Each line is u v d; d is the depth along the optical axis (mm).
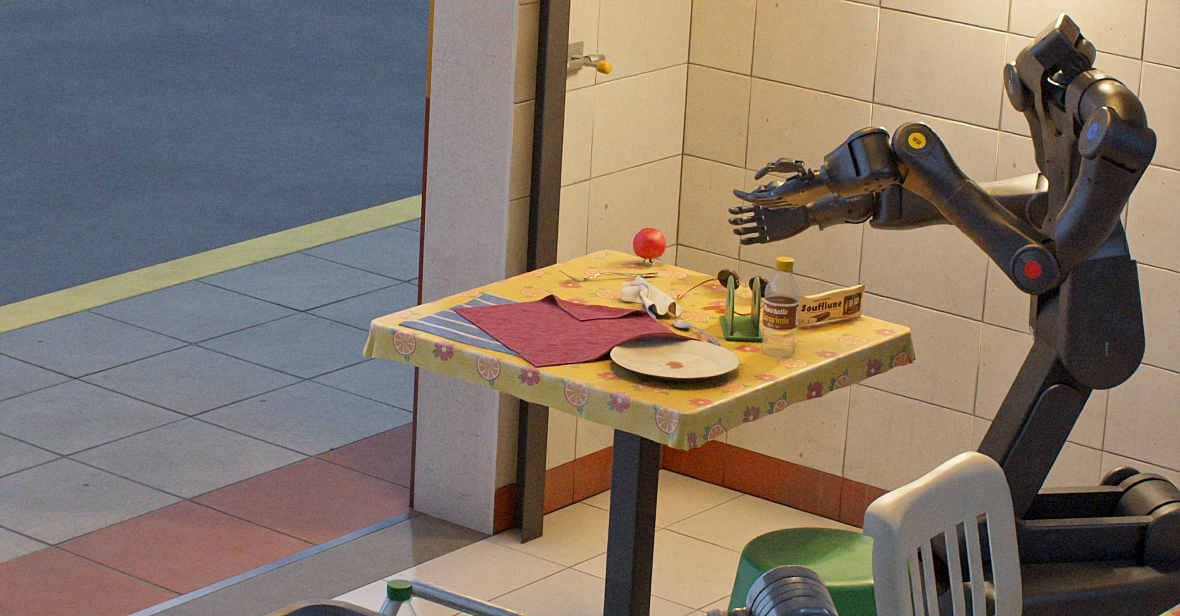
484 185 6765
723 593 6693
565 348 5705
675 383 5561
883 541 4844
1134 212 6529
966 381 6857
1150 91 6451
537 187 6766
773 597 3041
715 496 7245
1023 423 5853
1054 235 5835
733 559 6881
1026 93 5926
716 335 5836
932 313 6875
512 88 6667
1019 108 5955
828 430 7101
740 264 7157
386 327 5781
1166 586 5842
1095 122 5522
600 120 6924
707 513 7139
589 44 6834
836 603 5532
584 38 6815
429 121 6822
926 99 6779
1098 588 5782
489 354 5660
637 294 6009
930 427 6936
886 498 4901
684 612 6584
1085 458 6714
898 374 6959
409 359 5756
